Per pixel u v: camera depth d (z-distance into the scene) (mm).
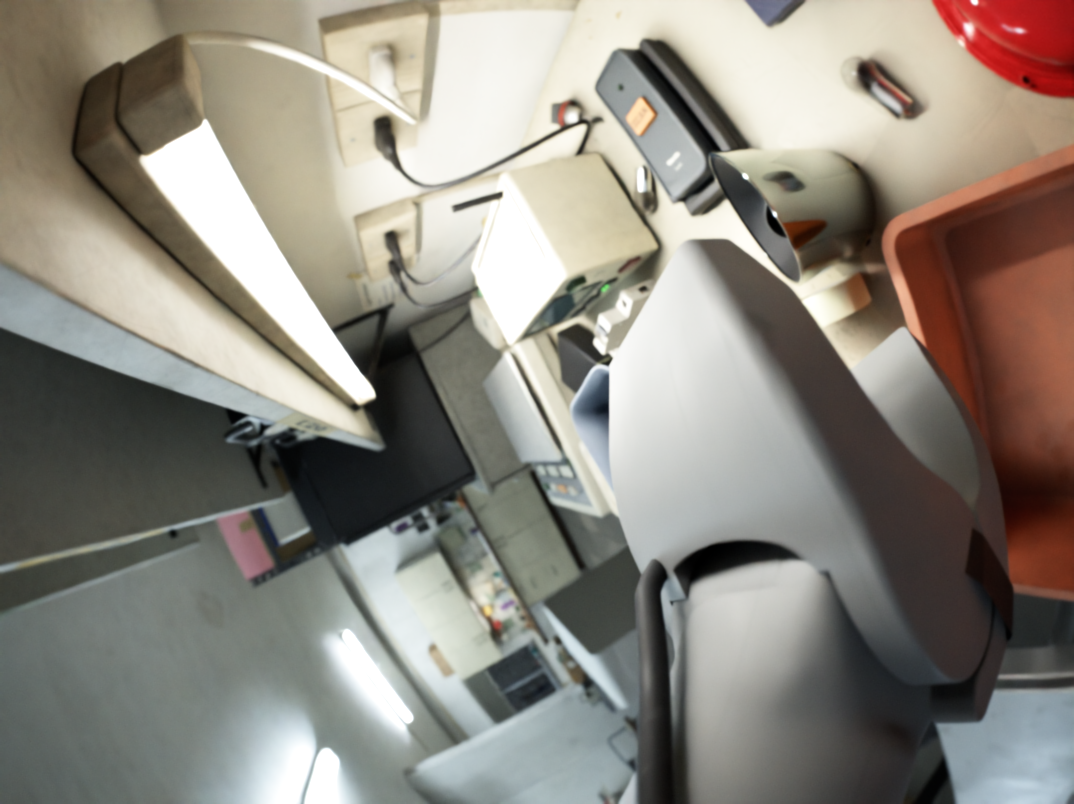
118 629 965
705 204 275
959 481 69
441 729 4251
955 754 168
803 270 153
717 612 80
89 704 613
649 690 69
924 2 69
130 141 63
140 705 847
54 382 219
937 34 76
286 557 1330
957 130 100
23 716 323
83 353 67
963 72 77
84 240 57
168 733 891
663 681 71
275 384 218
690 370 84
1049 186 66
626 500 119
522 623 4825
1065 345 87
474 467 987
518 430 806
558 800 2508
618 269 381
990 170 95
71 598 788
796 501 59
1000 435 140
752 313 70
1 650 368
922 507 52
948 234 134
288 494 907
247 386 166
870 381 116
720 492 78
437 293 913
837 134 166
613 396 132
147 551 528
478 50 296
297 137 295
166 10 103
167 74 57
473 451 983
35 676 453
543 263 335
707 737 57
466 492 4270
